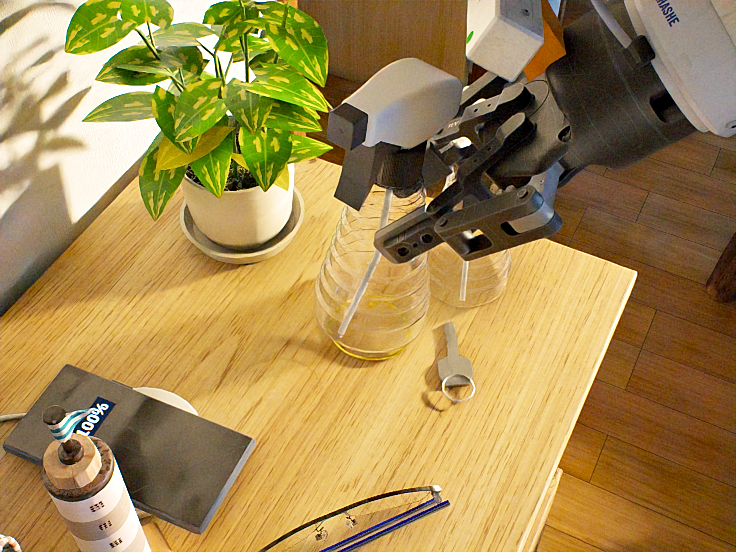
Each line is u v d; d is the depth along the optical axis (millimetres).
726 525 1554
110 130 786
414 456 642
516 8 403
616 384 1730
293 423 658
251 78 976
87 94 742
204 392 675
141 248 764
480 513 615
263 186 634
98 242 768
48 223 755
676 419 1683
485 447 647
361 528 608
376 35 2146
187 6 825
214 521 611
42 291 734
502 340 706
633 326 1816
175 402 660
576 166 449
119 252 761
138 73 639
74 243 767
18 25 649
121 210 791
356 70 2247
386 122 450
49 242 765
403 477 632
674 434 1663
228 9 684
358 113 438
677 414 1690
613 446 1647
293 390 676
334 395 674
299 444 648
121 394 652
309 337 707
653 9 404
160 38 686
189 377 683
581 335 709
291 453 643
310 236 773
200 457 620
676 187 2063
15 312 721
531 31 396
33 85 683
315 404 669
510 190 443
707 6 392
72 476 465
